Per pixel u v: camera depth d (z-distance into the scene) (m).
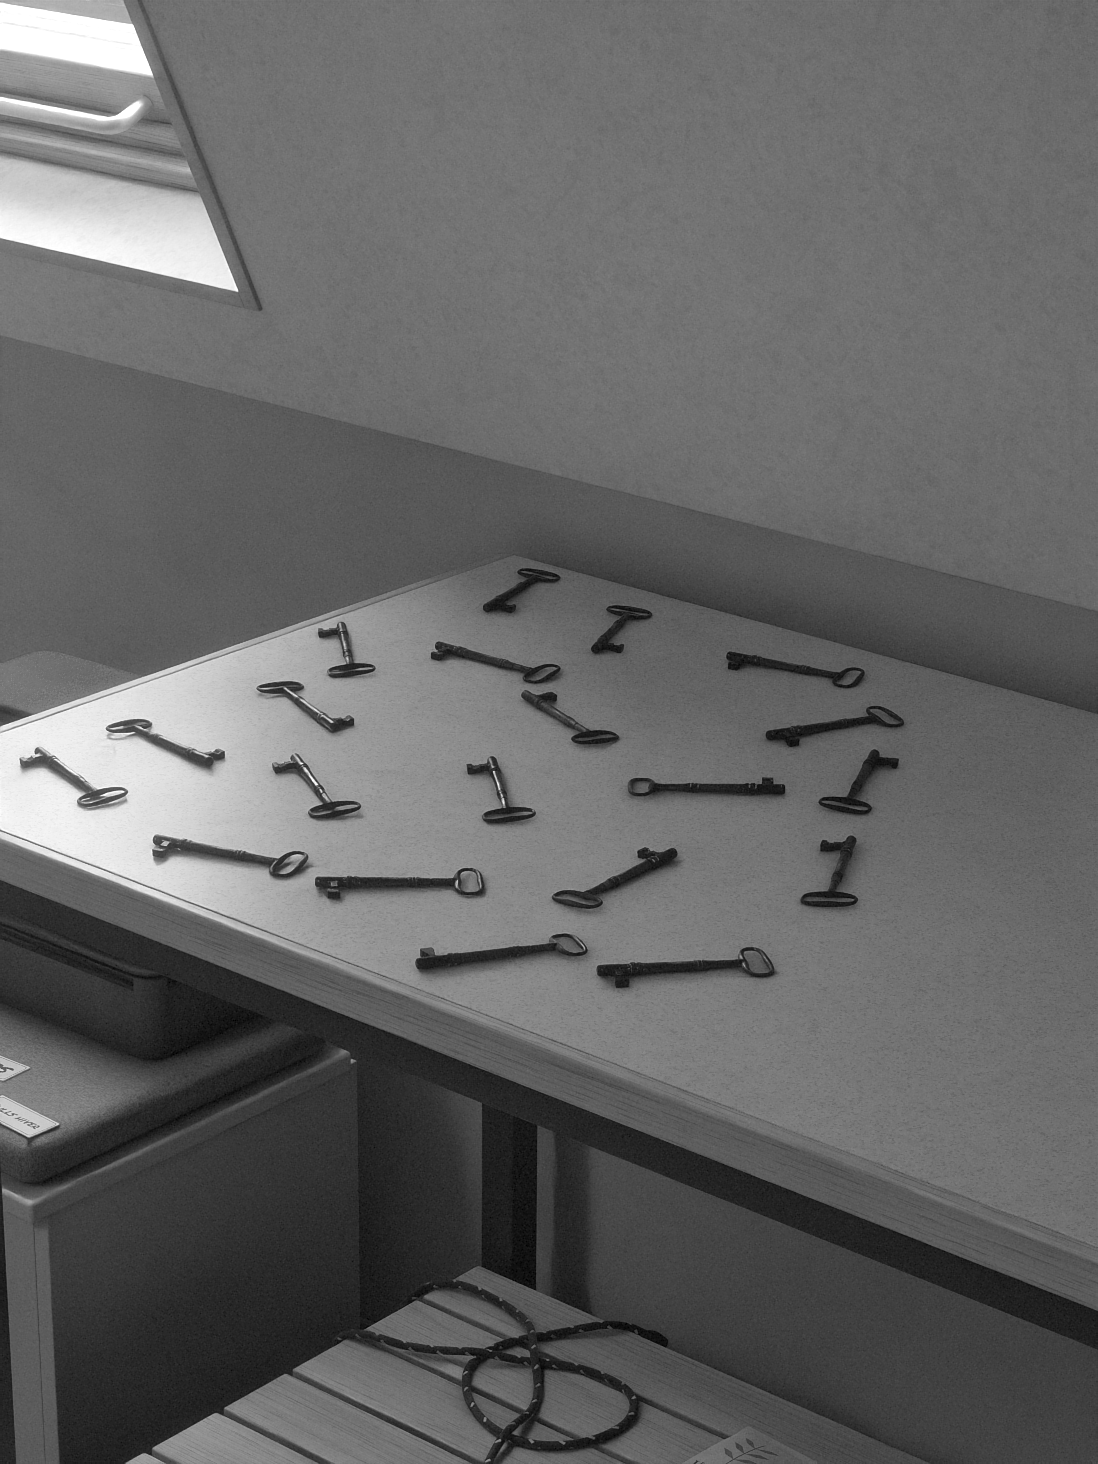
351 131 2.769
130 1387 3.010
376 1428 2.841
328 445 3.074
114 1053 3.002
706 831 2.373
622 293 2.691
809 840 2.359
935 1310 2.877
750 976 2.155
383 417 3.012
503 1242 3.076
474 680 2.648
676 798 2.428
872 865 2.320
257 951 2.206
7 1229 2.922
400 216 2.803
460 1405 2.874
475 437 2.945
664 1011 2.107
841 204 2.469
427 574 3.036
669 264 2.633
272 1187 3.092
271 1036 3.045
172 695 2.613
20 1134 2.864
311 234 2.897
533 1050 2.066
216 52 2.811
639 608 2.797
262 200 2.908
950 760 2.500
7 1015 3.071
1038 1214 1.875
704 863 2.321
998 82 2.296
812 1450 2.816
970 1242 1.884
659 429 2.777
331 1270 3.183
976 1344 2.857
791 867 2.315
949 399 2.536
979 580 2.653
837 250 2.504
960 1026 2.091
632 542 2.872
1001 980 2.152
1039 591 2.618
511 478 2.941
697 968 2.159
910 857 2.333
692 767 2.483
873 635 2.733
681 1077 2.024
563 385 2.818
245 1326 3.109
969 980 2.152
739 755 2.506
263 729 2.547
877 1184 1.917
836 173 2.451
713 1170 2.052
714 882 2.291
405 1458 2.800
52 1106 2.908
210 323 3.083
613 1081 2.029
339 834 2.362
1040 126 2.299
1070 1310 1.903
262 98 2.813
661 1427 2.846
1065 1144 1.950
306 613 3.149
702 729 2.554
